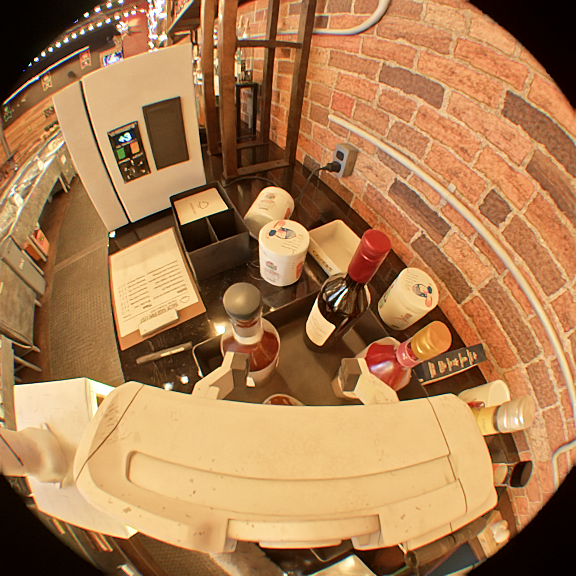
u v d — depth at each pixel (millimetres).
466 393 390
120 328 443
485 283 397
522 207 252
